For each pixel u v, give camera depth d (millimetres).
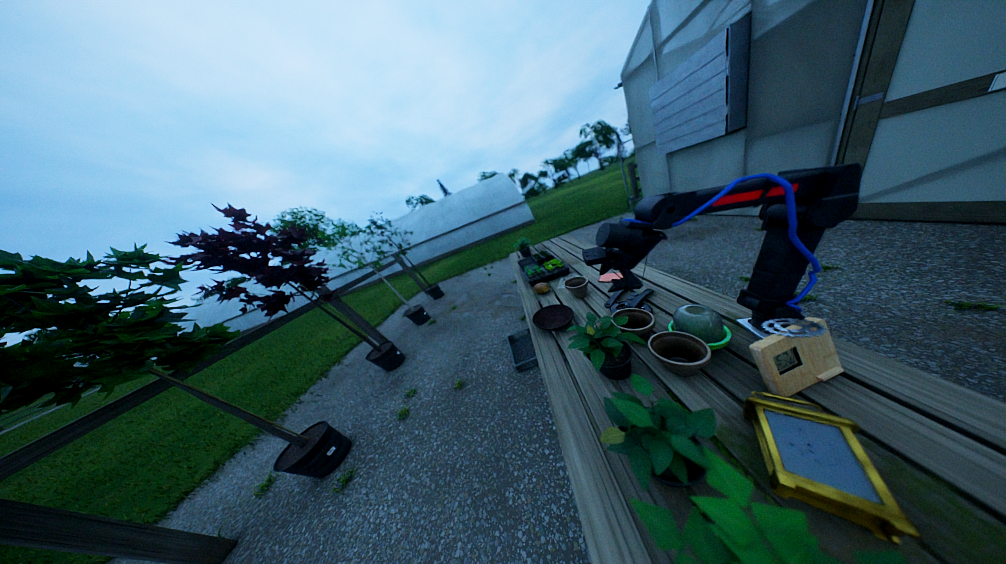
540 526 787
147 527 971
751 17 1664
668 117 2536
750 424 368
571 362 636
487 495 932
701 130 2269
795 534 179
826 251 1499
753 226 2168
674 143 2630
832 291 1209
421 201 46681
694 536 214
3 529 760
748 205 341
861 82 1377
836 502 260
